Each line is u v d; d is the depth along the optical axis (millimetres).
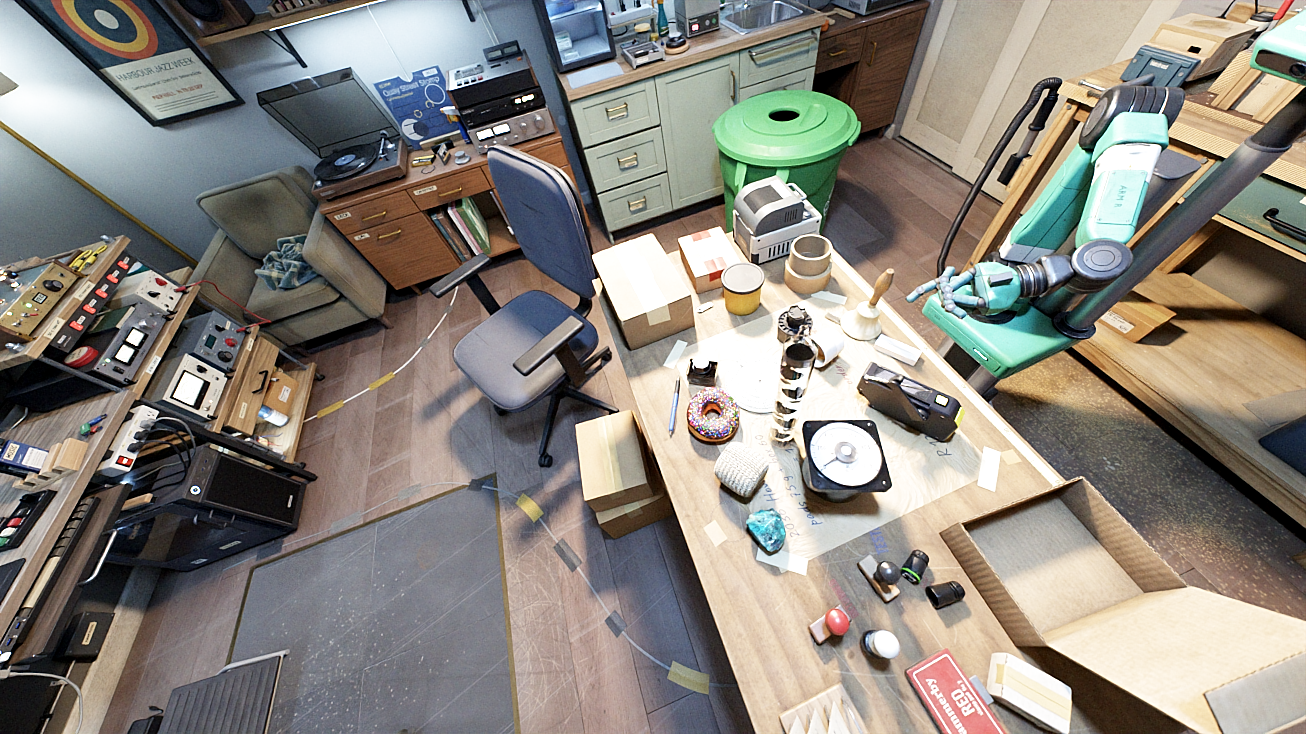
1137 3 1523
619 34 2134
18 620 893
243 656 1437
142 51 1666
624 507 1332
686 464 736
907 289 1999
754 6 2112
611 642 1313
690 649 1274
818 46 2180
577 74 1890
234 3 1551
